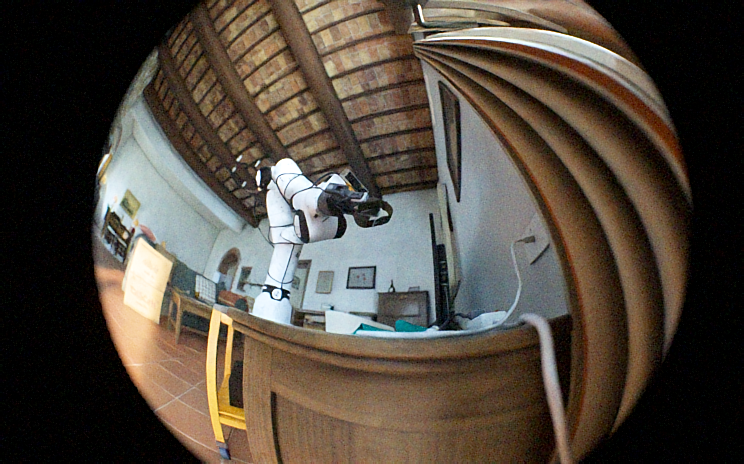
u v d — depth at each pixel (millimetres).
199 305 898
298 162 3761
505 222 535
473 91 240
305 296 3723
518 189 406
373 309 3252
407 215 4237
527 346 89
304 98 2555
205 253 5772
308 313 3448
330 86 2257
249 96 2146
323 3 1032
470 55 187
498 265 636
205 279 1959
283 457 64
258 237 5354
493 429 72
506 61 131
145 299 452
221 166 3535
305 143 3416
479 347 97
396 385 114
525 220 390
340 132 2894
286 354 144
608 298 53
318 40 1653
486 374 101
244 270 4776
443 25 201
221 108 2230
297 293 6408
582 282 72
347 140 3043
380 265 3721
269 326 139
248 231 5765
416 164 3915
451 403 95
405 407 101
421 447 77
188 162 2801
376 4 1193
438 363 104
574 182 103
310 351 126
